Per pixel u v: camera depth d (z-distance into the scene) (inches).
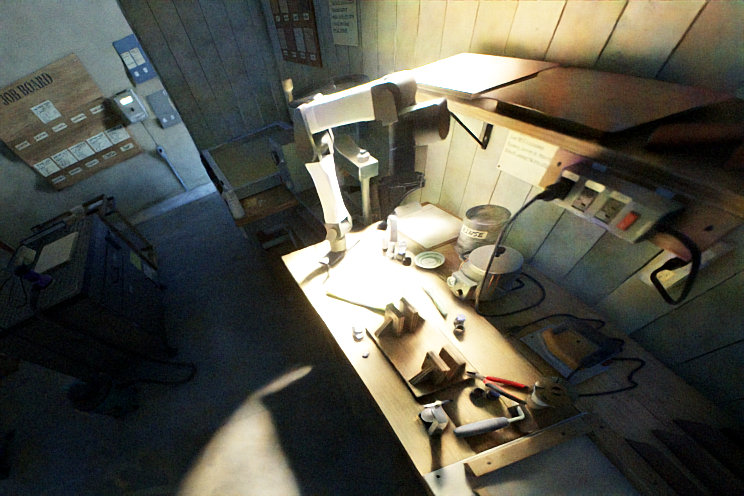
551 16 16.97
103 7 71.40
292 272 37.39
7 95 80.66
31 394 91.67
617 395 21.80
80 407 65.34
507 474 20.60
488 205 28.66
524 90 15.74
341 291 32.95
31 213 114.43
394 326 27.04
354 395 64.76
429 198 40.88
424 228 35.88
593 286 25.54
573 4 15.72
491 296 27.84
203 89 60.83
